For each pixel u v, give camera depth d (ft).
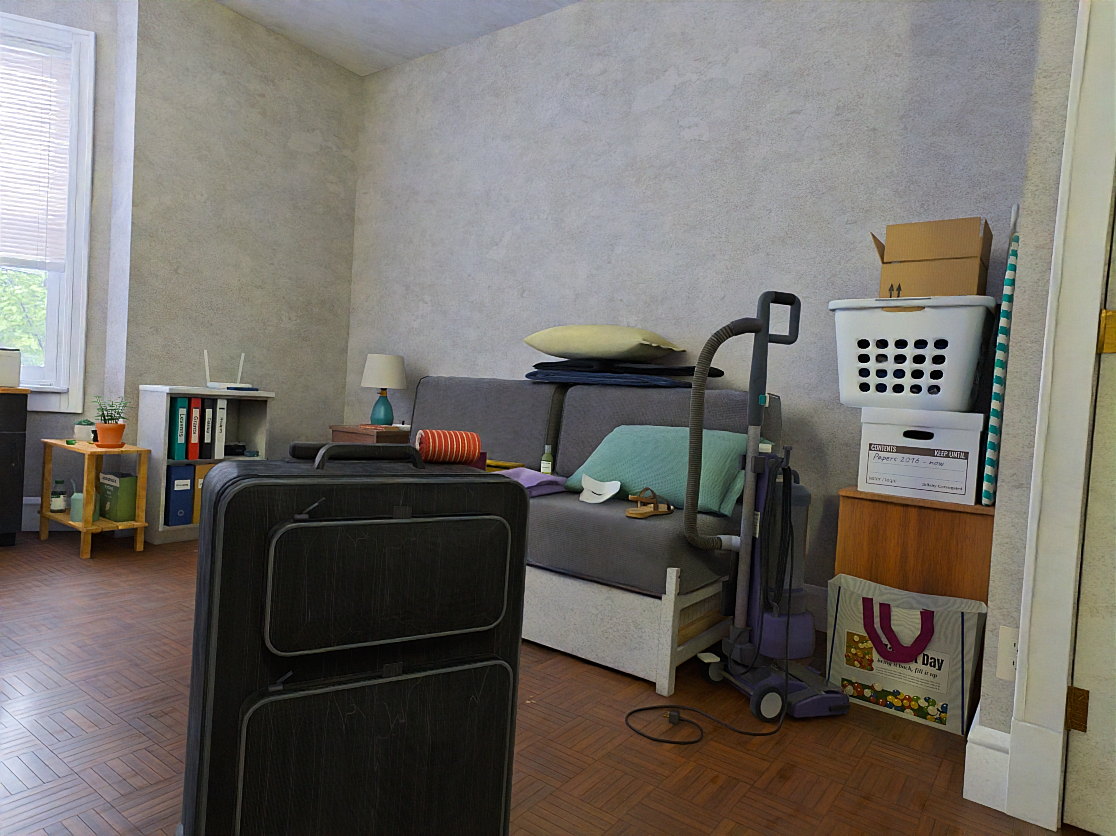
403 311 13.346
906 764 5.490
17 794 4.421
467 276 12.359
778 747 5.603
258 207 12.592
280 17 12.108
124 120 11.112
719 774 5.134
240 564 3.015
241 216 12.353
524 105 11.633
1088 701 4.718
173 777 4.676
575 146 11.005
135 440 11.223
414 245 13.185
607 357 9.521
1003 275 7.622
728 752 5.464
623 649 6.762
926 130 8.085
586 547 6.909
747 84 9.354
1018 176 7.561
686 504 6.247
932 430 6.783
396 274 13.477
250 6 11.830
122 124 11.154
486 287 12.087
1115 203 6.725
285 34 12.684
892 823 4.689
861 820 4.695
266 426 11.961
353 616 3.120
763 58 9.231
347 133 13.978
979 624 6.017
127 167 11.042
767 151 9.177
